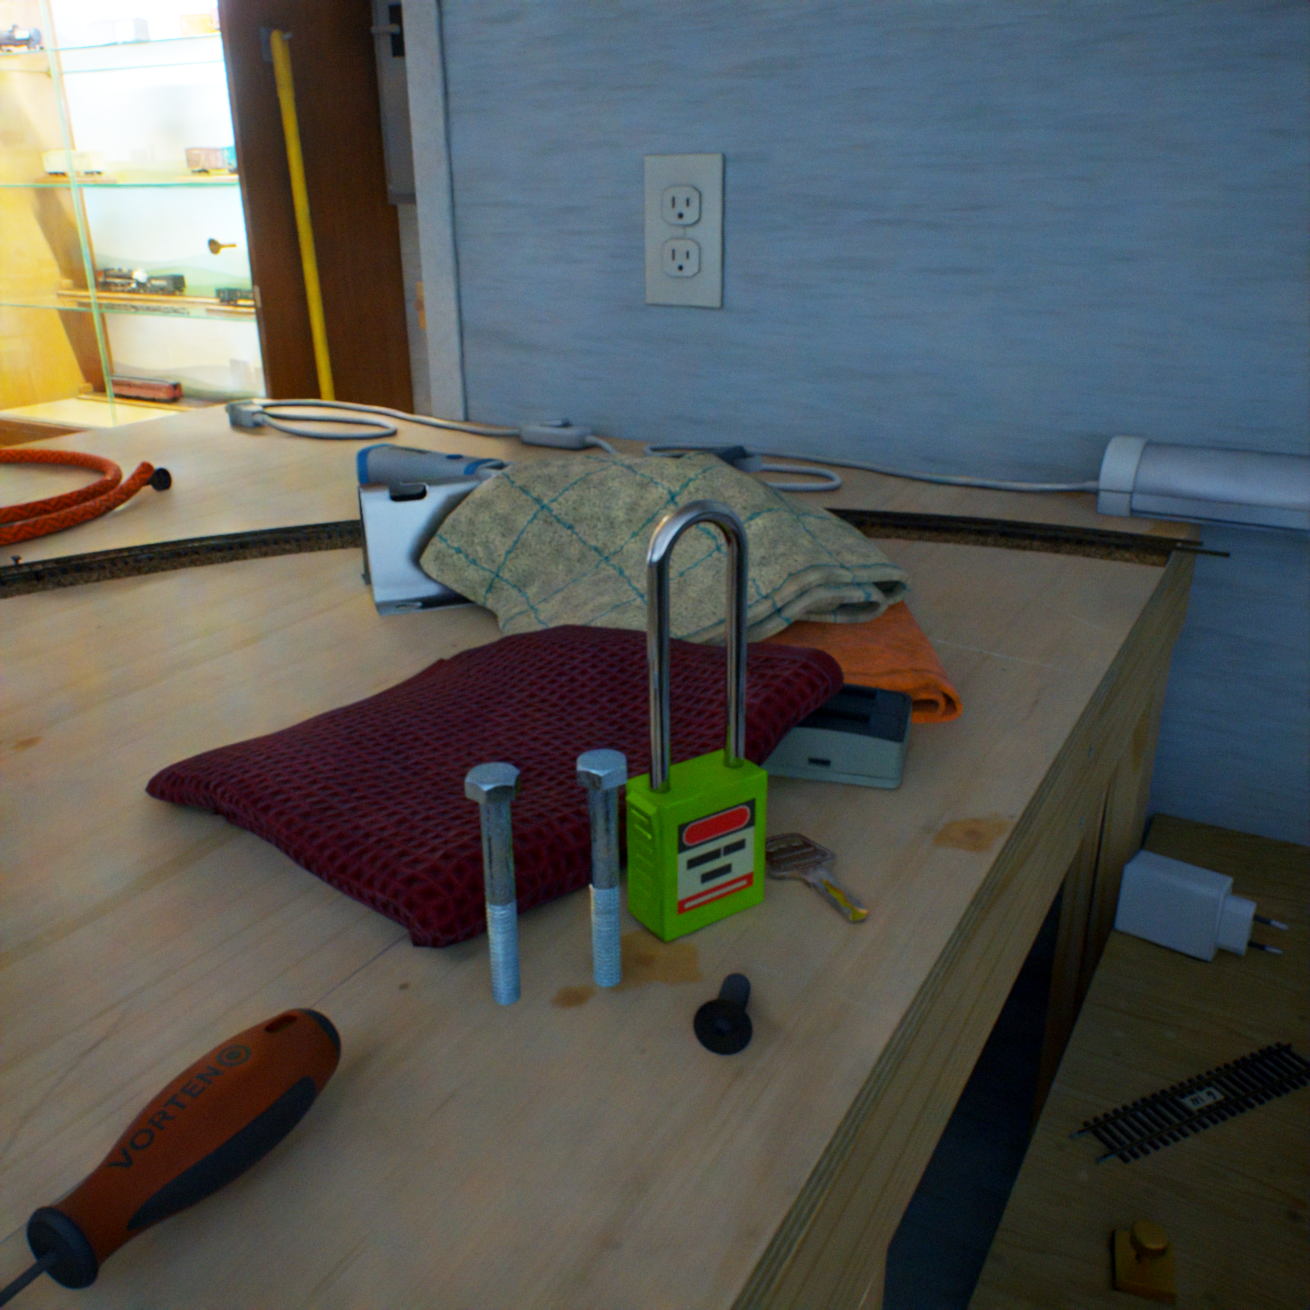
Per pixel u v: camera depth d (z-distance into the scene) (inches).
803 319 36.38
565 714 17.74
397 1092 11.63
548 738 17.00
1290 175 29.04
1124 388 32.47
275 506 32.75
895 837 16.05
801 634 21.09
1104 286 31.90
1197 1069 25.48
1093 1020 26.99
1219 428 31.62
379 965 13.52
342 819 14.63
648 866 13.75
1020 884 17.54
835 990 13.04
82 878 15.27
